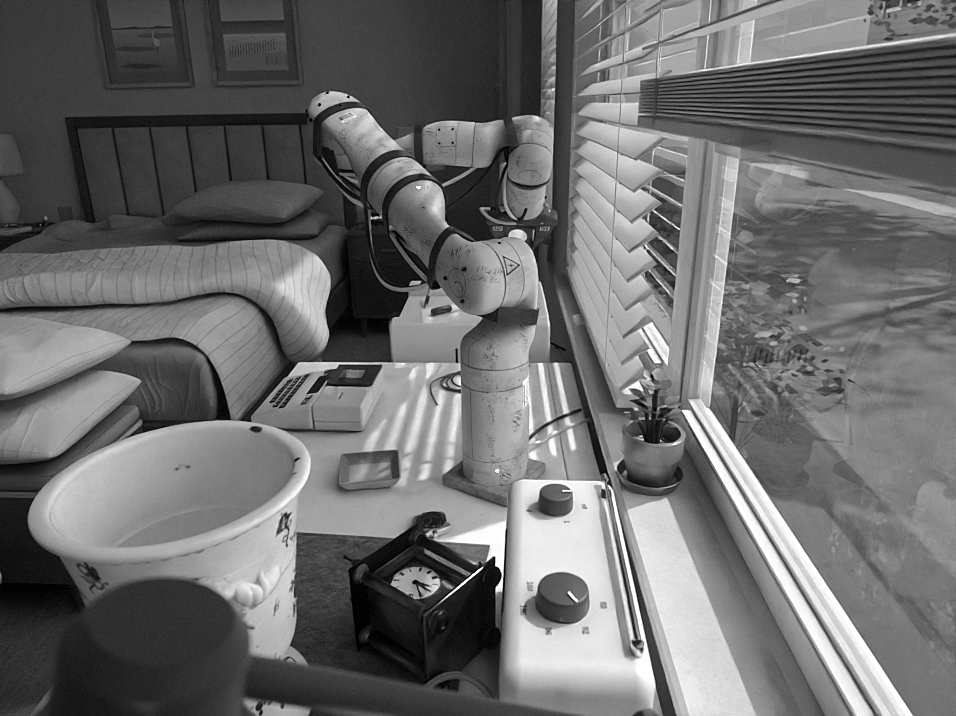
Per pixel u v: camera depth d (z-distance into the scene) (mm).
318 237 3501
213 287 2207
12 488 1542
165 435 581
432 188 906
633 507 821
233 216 3262
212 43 3600
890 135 305
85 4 3560
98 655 138
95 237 3561
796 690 561
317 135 1025
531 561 567
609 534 602
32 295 2093
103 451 548
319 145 1038
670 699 709
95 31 3608
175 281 2198
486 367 855
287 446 558
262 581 485
